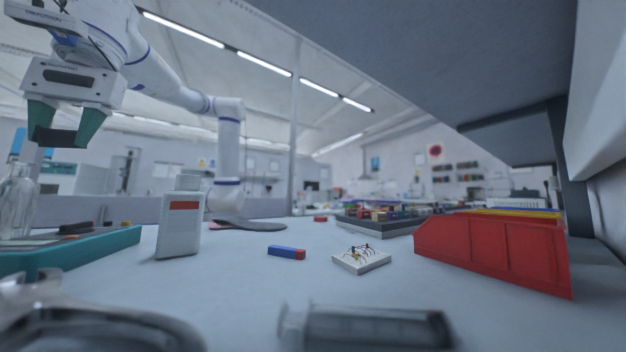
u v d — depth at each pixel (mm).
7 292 104
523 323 118
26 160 815
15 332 84
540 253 162
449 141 3996
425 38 276
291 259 246
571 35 252
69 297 109
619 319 114
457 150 3831
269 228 422
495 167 3223
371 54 313
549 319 121
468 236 215
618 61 74
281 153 4390
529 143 796
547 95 414
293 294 159
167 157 2930
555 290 150
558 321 118
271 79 3308
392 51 305
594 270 199
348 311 109
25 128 2051
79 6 282
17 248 146
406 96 445
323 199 4443
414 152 4760
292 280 185
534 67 325
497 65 326
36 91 257
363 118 4946
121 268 193
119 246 247
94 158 2416
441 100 459
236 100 956
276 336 109
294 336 110
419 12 236
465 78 368
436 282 183
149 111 4646
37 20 224
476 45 284
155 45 2280
